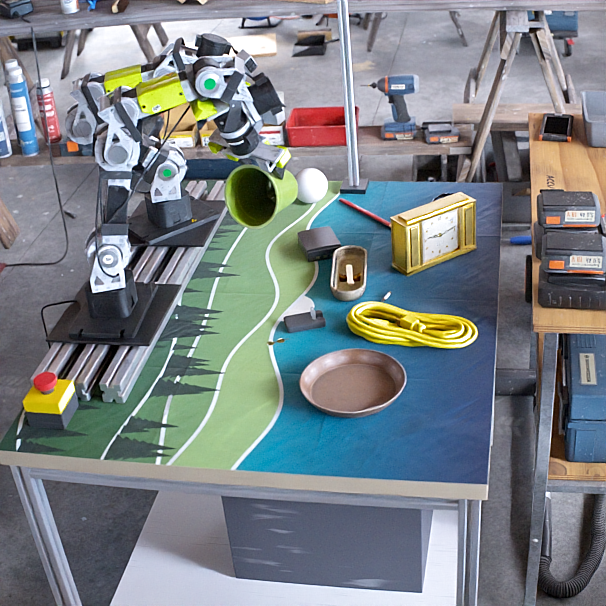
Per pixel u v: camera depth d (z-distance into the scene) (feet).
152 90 5.479
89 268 12.292
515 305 10.804
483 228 7.062
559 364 7.541
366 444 5.205
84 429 5.495
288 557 6.593
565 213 6.159
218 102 5.644
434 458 5.065
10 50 14.581
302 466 5.101
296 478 5.069
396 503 5.080
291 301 6.449
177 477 5.224
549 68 10.514
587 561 7.454
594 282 5.744
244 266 6.880
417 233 6.477
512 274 11.351
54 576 5.964
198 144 11.730
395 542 6.341
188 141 11.637
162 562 6.986
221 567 6.908
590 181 7.267
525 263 11.533
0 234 12.835
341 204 7.552
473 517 5.037
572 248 5.697
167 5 11.231
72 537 8.329
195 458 5.219
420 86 16.701
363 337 6.038
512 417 9.215
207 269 6.888
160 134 11.621
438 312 6.200
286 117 15.955
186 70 5.542
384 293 6.438
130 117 5.495
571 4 10.322
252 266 6.870
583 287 5.763
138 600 6.689
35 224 13.486
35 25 11.277
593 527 7.776
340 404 5.479
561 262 5.716
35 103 14.711
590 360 6.598
